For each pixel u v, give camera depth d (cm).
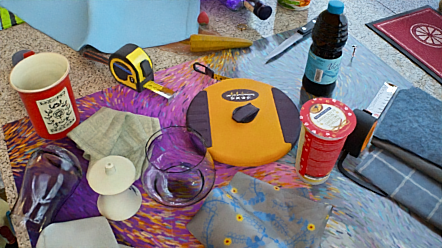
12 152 60.7
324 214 49.8
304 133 51.5
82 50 78.7
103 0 84.3
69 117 61.0
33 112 57.8
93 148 58.6
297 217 50.4
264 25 84.7
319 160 52.8
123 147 60.1
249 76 73.1
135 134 61.6
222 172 58.7
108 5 84.7
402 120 62.7
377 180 56.8
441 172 55.5
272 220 51.5
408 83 72.5
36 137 62.9
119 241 51.0
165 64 75.5
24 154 60.5
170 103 68.3
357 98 69.5
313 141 50.8
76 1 90.5
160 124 65.0
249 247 47.4
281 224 50.8
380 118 66.2
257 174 58.4
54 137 61.6
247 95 66.8
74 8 88.6
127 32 82.2
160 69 74.5
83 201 55.0
